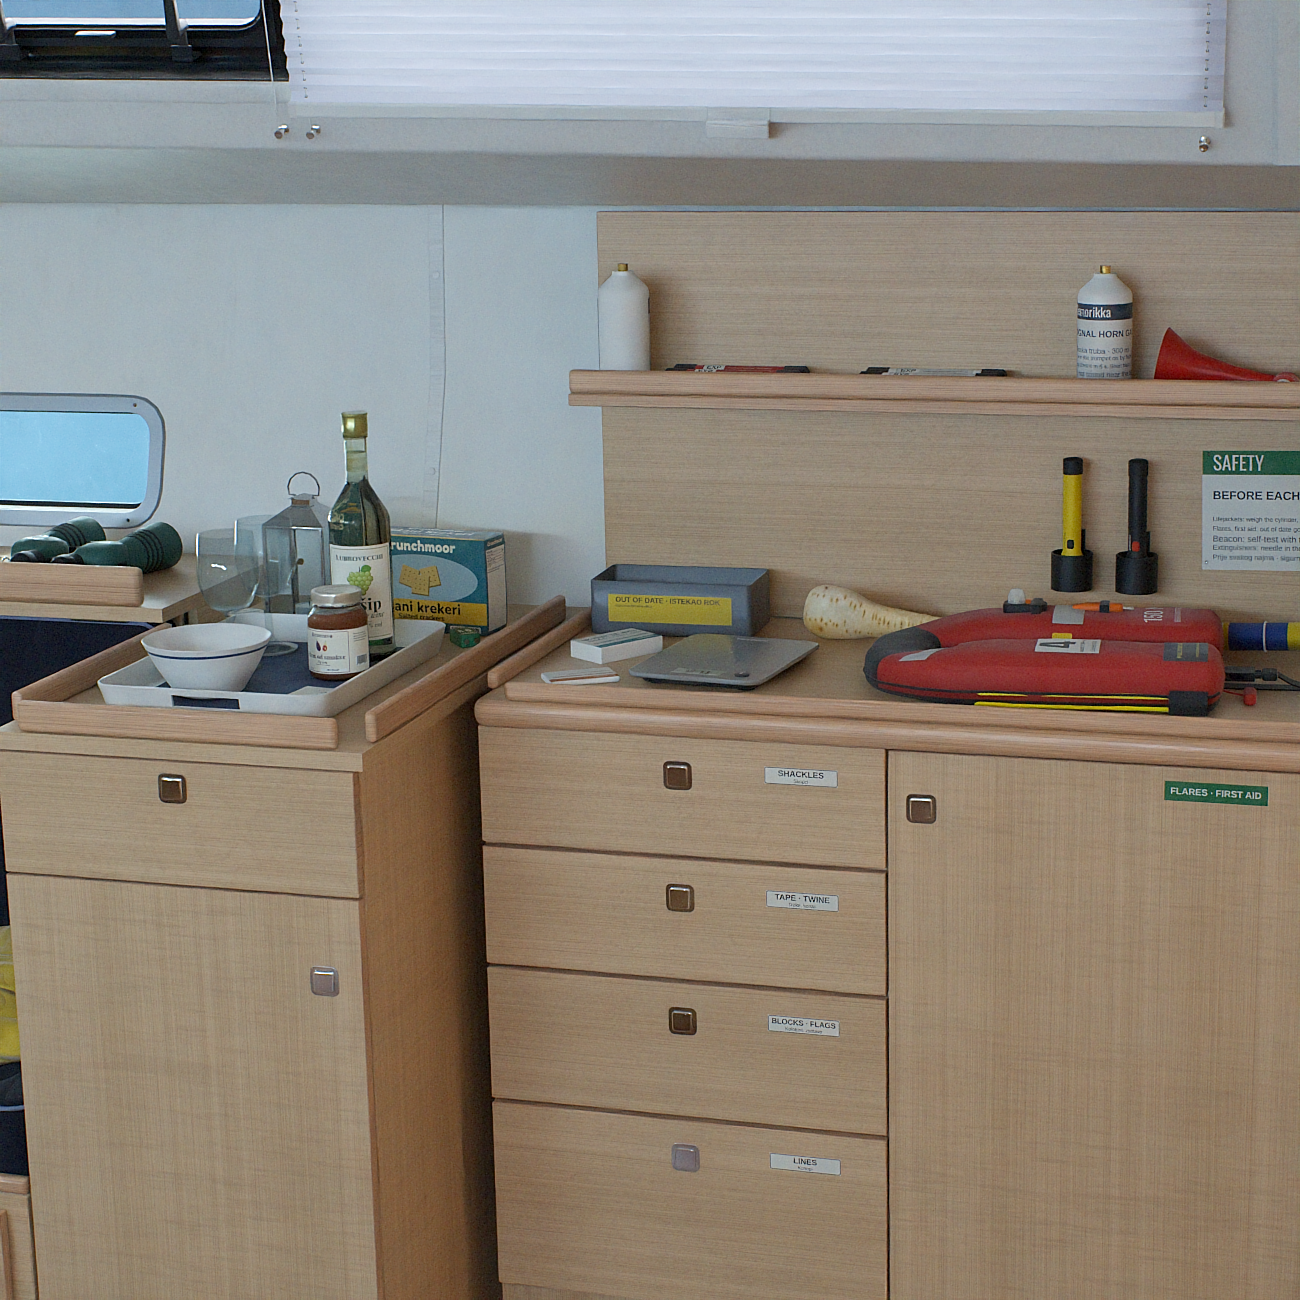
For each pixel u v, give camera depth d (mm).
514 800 3265
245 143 3352
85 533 3804
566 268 3720
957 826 3112
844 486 3575
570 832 3253
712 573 3615
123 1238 3250
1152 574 3435
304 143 3336
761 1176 3279
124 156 3436
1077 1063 3132
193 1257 3227
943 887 3132
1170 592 3481
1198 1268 3143
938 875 3131
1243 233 3359
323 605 3303
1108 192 3276
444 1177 3344
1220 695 3097
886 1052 3199
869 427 3548
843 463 3568
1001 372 3434
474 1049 3422
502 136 3277
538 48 3194
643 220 3575
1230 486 3429
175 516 3902
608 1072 3308
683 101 3187
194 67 3352
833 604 3469
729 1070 3260
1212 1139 3105
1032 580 3529
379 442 3817
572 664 3402
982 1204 3204
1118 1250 3167
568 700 3205
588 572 3729
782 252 3531
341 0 3218
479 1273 3476
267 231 3839
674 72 3172
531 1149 3361
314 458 3844
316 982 3093
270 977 3114
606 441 3656
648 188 3415
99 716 3103
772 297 3548
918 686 3165
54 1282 3292
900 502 3558
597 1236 3361
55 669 3625
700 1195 3308
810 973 3203
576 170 3348
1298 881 3011
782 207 3621
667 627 3534
